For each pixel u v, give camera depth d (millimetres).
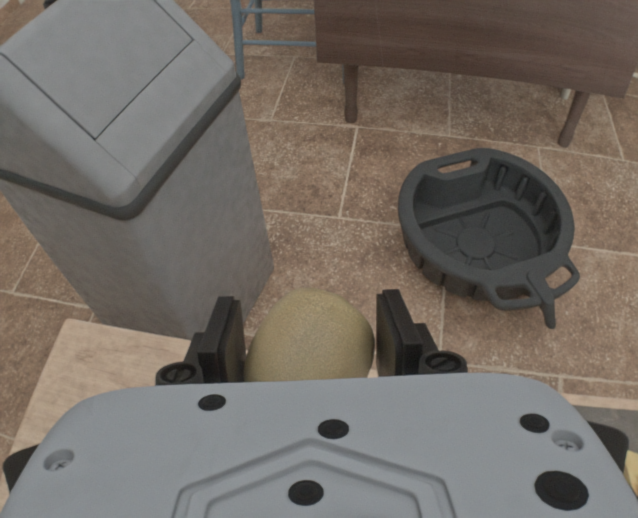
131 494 68
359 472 70
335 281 1353
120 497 67
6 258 1481
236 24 1696
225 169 945
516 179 1387
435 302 1296
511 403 84
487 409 83
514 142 1614
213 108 828
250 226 1136
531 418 79
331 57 1402
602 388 1123
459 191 1380
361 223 1458
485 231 1401
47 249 1009
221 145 902
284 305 160
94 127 671
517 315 1256
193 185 857
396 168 1574
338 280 1354
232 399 89
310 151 1643
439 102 1750
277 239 1446
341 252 1405
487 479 67
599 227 1395
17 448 263
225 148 919
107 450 77
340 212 1489
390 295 160
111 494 68
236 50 1791
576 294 1276
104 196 697
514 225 1417
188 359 143
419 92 1788
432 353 129
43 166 705
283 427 81
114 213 714
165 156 754
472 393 88
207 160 873
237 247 1106
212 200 936
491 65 1312
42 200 810
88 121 667
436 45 1303
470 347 1217
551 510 61
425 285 1327
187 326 1017
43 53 632
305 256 1406
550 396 86
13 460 103
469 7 1191
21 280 1427
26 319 1348
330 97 1799
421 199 1426
